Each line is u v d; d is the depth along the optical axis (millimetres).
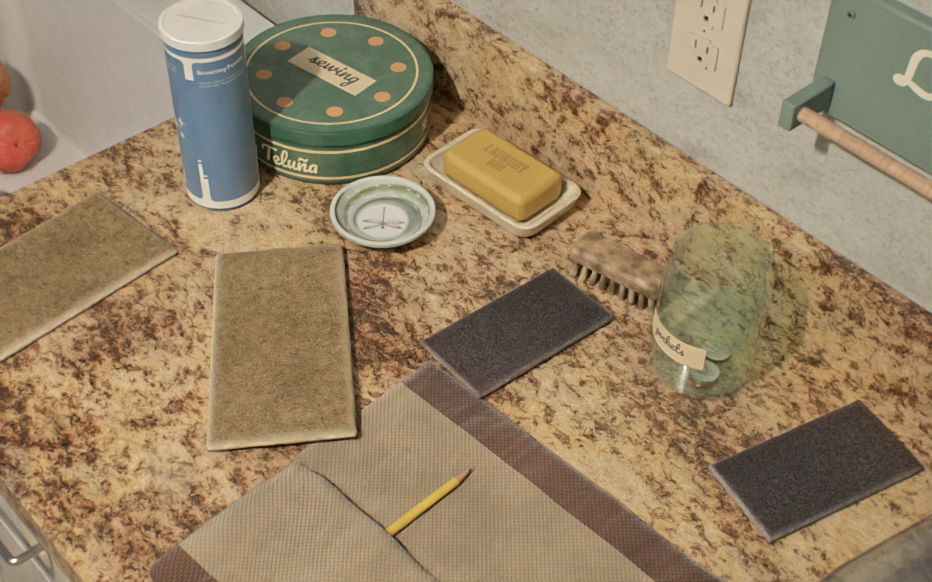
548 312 1219
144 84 1705
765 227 1169
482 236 1297
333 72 1364
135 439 1121
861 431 1129
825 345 1180
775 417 1148
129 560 1040
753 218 1175
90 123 1888
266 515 1060
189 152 1273
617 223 1313
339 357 1168
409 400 1152
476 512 1074
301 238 1292
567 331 1202
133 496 1081
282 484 1082
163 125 1406
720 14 1112
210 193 1299
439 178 1325
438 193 1339
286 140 1310
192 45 1182
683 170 1216
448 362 1174
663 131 1243
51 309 1210
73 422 1132
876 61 1007
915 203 1059
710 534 1065
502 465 1106
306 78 1356
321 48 1392
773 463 1105
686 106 1204
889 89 1009
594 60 1270
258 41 1399
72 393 1154
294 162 1330
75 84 1871
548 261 1275
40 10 1855
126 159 1368
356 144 1314
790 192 1156
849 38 1016
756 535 1065
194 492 1085
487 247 1287
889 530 1070
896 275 1109
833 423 1136
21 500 1077
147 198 1327
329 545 1040
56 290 1227
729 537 1063
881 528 1071
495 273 1263
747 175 1186
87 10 1741
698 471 1107
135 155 1372
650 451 1121
